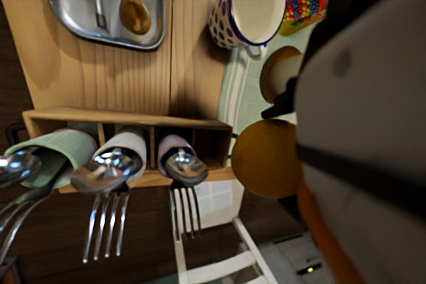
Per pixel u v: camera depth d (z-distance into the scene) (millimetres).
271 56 280
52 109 182
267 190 109
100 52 208
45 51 190
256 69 292
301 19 233
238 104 308
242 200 1557
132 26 195
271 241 2104
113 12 194
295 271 1672
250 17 222
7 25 619
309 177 58
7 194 849
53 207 960
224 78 277
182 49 239
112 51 212
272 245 1953
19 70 679
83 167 113
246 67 283
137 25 193
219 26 196
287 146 98
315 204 54
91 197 1017
